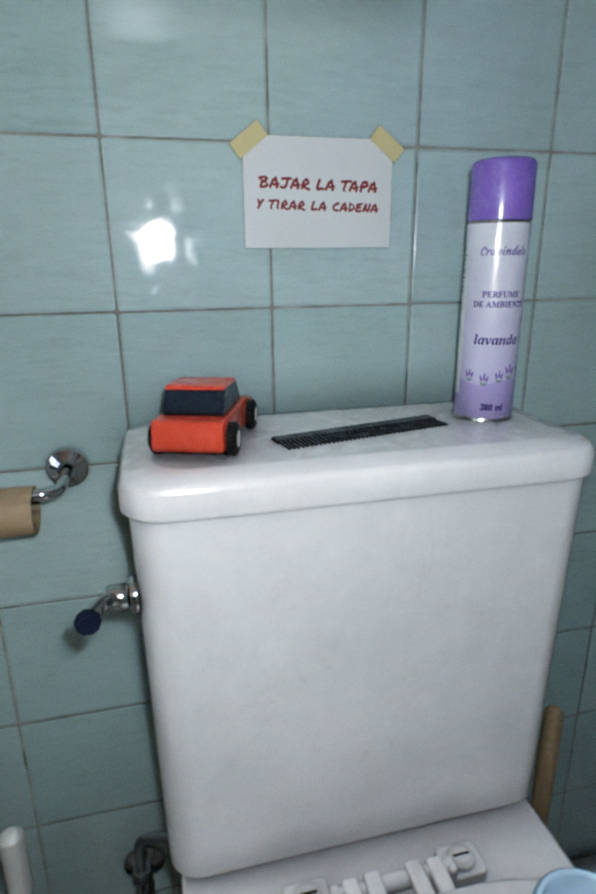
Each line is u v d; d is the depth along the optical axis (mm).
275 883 554
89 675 675
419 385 666
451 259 631
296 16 530
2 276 536
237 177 558
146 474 441
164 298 574
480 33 571
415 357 655
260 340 608
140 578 459
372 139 575
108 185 534
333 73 551
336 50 546
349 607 495
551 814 940
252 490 436
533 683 575
